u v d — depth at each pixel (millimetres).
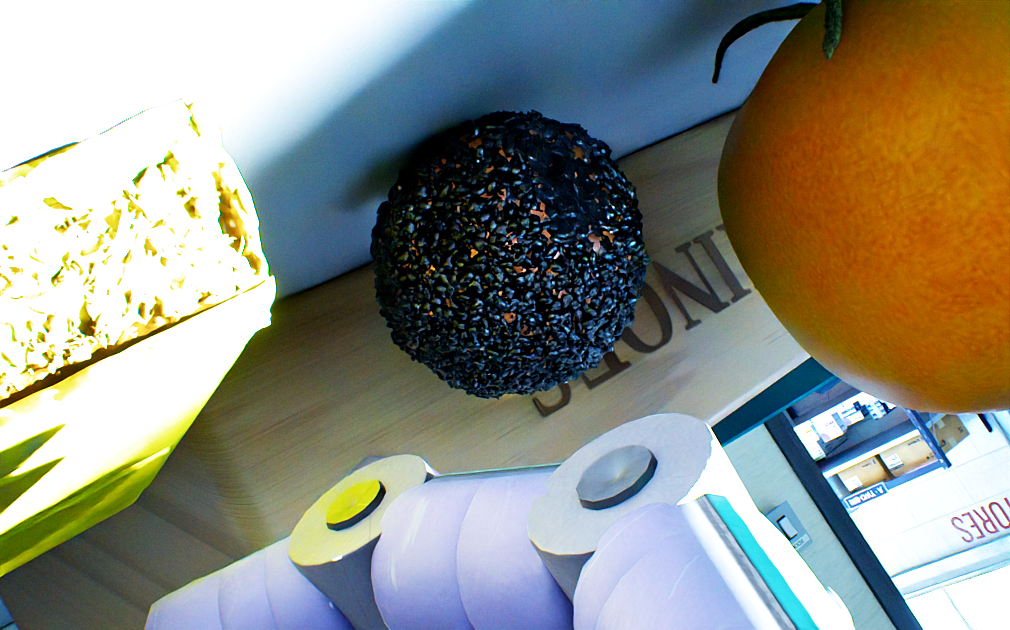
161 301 99
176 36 93
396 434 184
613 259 147
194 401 117
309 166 137
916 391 162
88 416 98
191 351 100
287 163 132
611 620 68
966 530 8157
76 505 130
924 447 7592
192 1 89
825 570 3365
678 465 76
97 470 120
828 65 154
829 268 157
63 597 200
